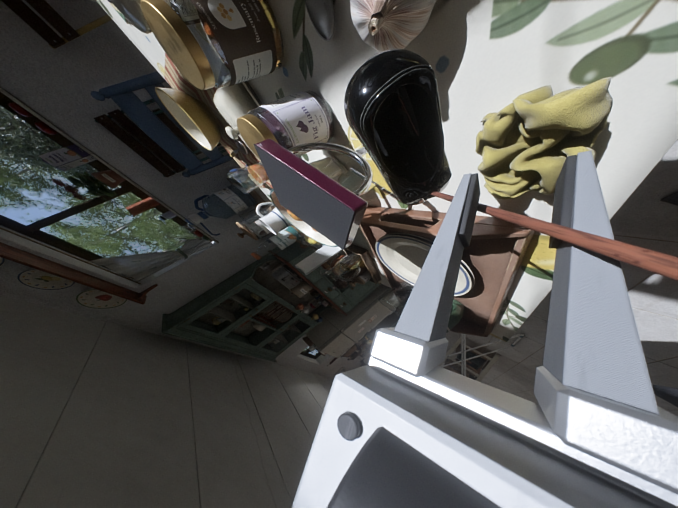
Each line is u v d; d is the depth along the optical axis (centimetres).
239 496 116.2
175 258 171.2
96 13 98.4
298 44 20.9
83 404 102.7
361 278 65.1
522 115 12.6
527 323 152.6
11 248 113.7
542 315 134.2
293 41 21.0
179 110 49.2
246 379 220.3
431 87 7.9
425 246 30.8
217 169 155.2
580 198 5.0
